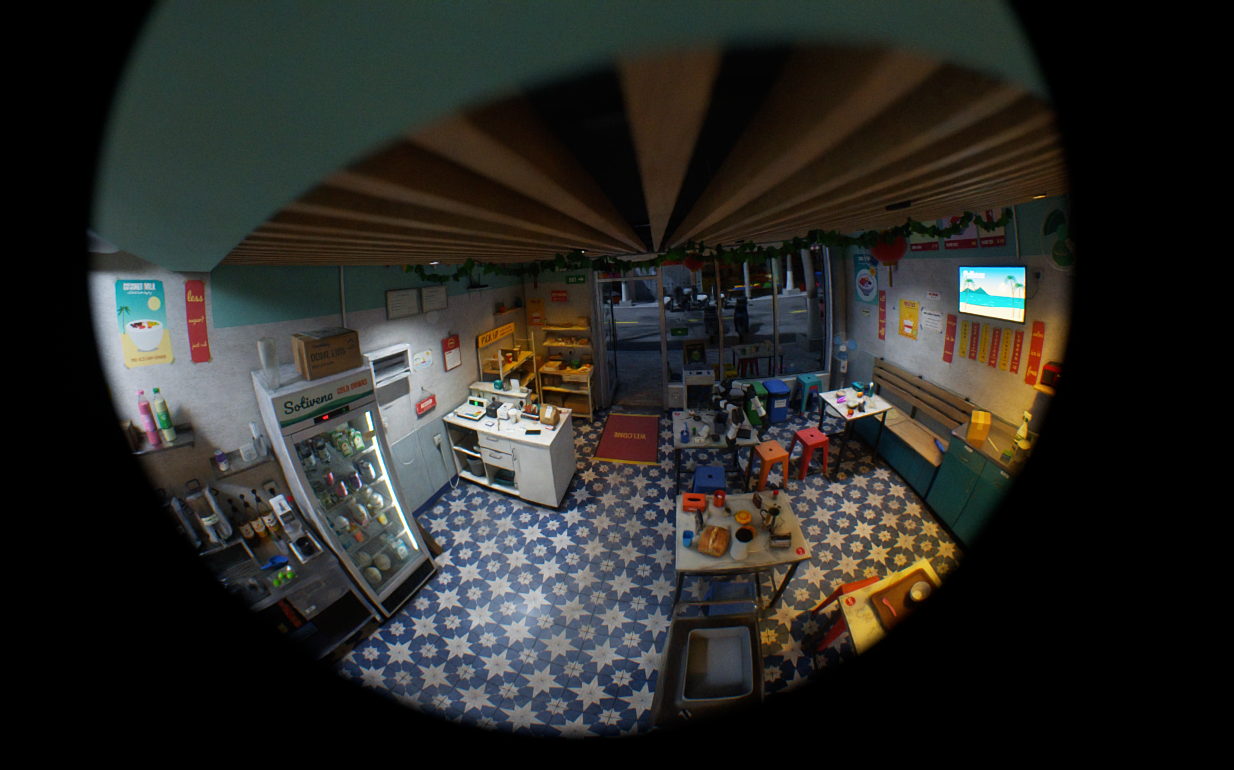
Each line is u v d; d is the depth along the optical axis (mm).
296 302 1245
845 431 1595
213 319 689
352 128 73
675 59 104
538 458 1974
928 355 1324
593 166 1198
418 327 2269
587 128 307
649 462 2525
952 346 1039
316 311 1378
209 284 695
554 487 1912
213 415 523
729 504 1196
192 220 96
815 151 203
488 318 3362
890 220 1091
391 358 1869
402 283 2162
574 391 3587
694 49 97
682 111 149
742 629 329
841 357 2560
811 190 364
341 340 1164
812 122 159
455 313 2787
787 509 990
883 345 2038
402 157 243
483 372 3099
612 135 902
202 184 63
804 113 166
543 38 53
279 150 70
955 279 1092
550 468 1935
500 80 66
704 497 1263
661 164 241
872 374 2114
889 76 83
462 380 2720
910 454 1016
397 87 60
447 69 58
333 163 93
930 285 1404
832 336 2895
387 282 2008
